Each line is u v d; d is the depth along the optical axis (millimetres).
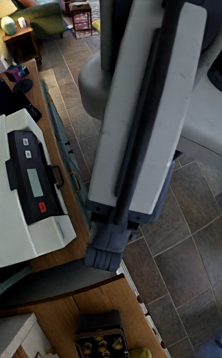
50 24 1565
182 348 888
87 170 1330
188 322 977
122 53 126
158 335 876
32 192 325
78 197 634
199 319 984
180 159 1407
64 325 284
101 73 245
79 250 436
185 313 1007
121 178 165
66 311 298
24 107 469
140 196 173
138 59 126
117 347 217
